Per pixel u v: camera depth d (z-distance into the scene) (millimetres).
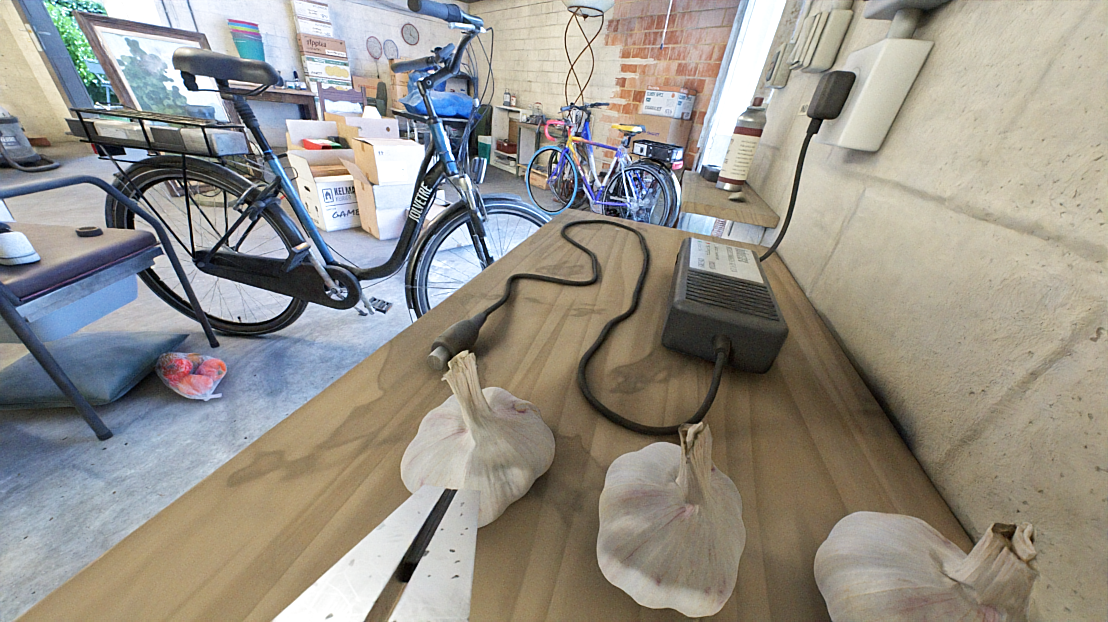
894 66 305
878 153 334
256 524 140
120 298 1206
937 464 197
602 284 366
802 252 446
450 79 6311
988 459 172
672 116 3321
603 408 209
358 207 2772
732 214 576
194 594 120
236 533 136
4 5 3601
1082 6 183
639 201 3250
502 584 132
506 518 153
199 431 1151
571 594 132
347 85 5372
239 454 164
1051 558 140
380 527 86
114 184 1289
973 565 101
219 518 140
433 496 104
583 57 4320
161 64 2827
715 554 111
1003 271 189
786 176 584
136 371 1237
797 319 348
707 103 3312
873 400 251
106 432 1088
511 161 5647
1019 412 164
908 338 241
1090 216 157
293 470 160
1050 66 192
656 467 131
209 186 3187
